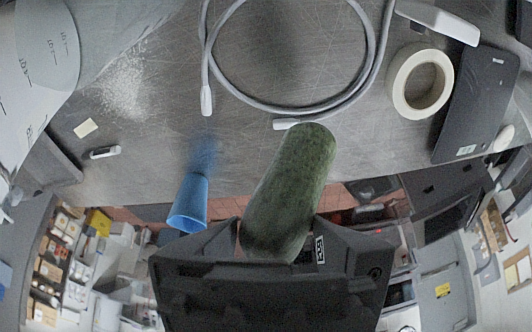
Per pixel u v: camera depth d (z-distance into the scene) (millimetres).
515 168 779
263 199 143
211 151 341
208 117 288
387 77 218
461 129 245
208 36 190
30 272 553
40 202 779
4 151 90
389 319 1673
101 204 526
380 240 83
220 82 246
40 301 1094
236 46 210
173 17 178
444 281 1724
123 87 242
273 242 124
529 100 115
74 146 331
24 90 103
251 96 262
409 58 177
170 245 87
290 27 191
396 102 225
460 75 175
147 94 255
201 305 61
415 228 966
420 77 214
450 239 2050
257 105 263
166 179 405
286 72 234
